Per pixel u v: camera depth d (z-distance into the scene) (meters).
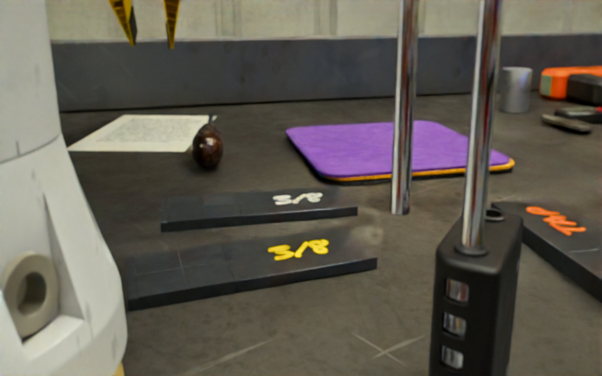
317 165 0.490
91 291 0.197
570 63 0.957
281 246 0.335
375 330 0.265
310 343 0.254
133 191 0.452
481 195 0.172
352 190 0.457
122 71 0.759
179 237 0.366
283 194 0.425
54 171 0.192
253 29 0.832
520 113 0.766
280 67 0.818
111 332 0.206
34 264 0.178
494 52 0.161
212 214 0.386
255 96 0.819
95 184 0.468
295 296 0.294
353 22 0.872
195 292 0.289
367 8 0.873
